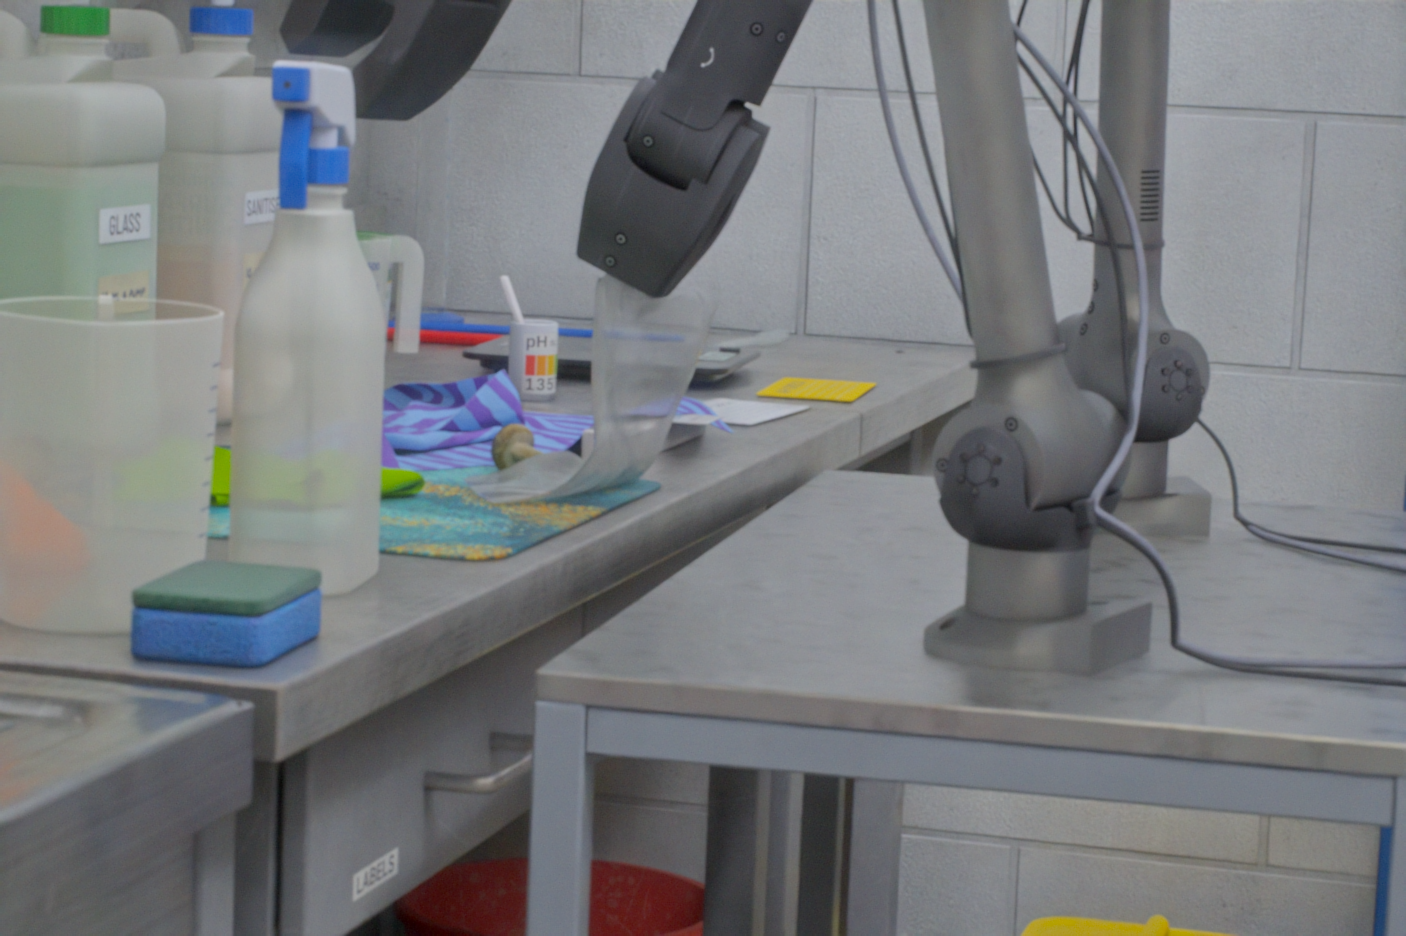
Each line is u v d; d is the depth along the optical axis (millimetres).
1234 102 3029
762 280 3165
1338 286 3024
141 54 2752
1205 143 3040
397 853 1849
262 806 1722
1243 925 3118
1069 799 3147
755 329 3172
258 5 2970
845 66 3119
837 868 2515
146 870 1428
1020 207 1798
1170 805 1670
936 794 3181
